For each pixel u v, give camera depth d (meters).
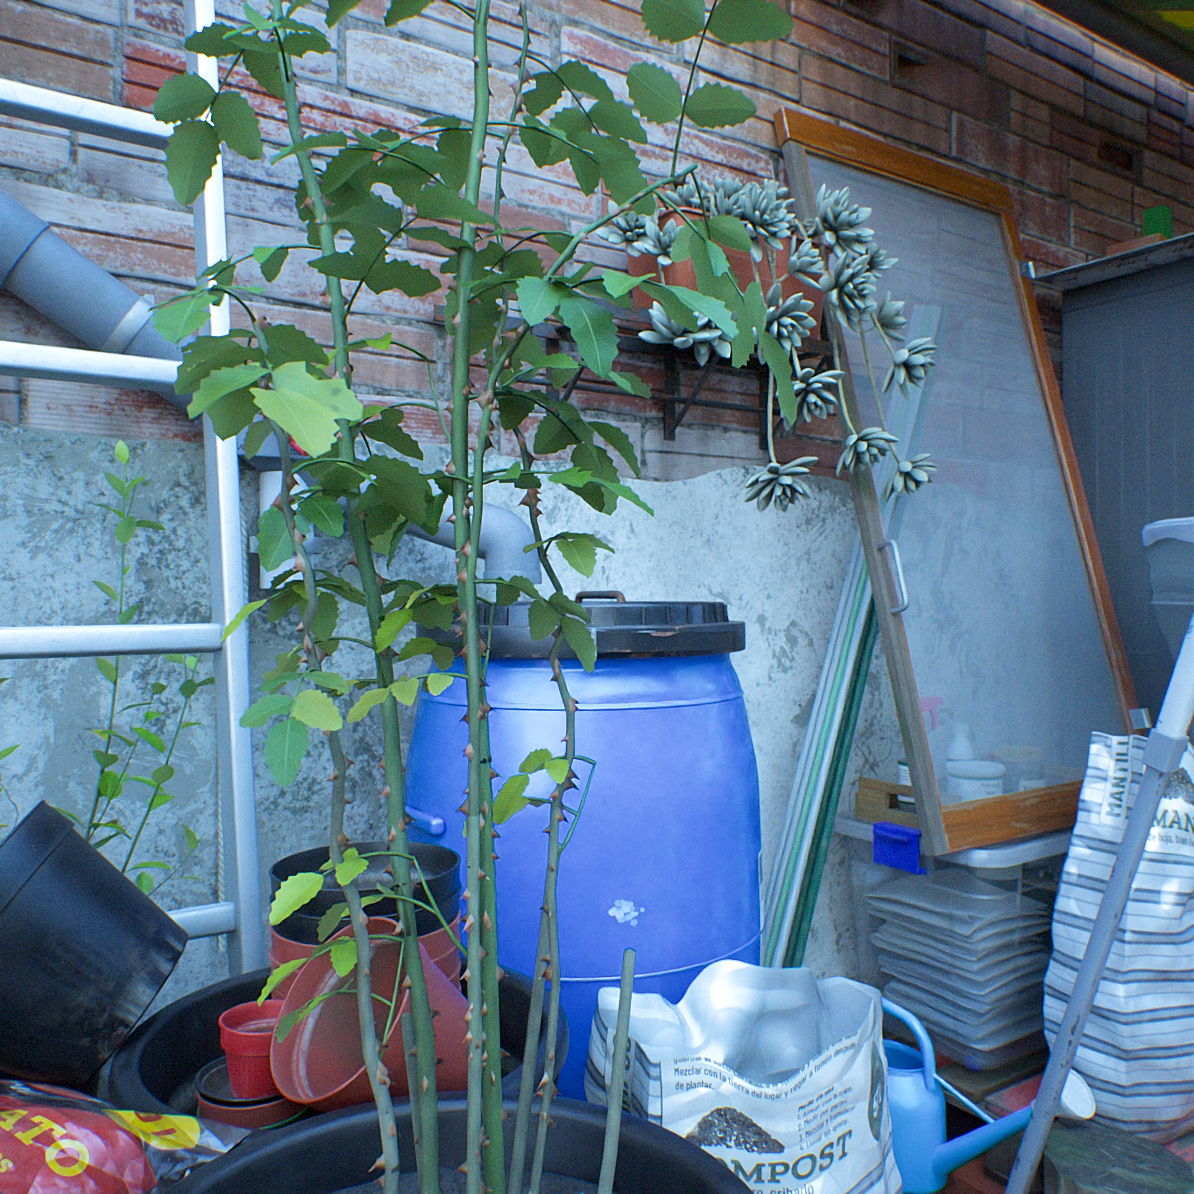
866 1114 0.974
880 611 1.796
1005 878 2.103
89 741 1.344
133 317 1.279
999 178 2.436
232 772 1.049
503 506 1.687
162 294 1.397
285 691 1.486
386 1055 0.714
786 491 1.638
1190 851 1.612
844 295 1.672
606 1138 0.514
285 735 0.404
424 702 1.315
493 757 1.197
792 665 2.046
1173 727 1.279
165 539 1.397
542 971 0.578
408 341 1.597
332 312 0.543
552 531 1.737
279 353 0.401
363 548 0.520
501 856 1.180
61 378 1.055
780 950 1.765
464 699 1.238
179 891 1.404
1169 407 2.271
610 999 1.027
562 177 1.755
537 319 0.446
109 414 1.360
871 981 2.175
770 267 1.665
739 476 1.969
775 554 2.021
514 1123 0.672
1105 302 2.391
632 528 1.828
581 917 1.161
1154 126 2.812
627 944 1.166
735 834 1.257
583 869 1.163
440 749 1.250
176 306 0.369
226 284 0.559
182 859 1.406
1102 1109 1.595
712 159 1.938
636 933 1.169
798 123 2.005
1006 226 2.347
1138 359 2.328
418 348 1.606
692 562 1.903
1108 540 2.389
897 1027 2.064
